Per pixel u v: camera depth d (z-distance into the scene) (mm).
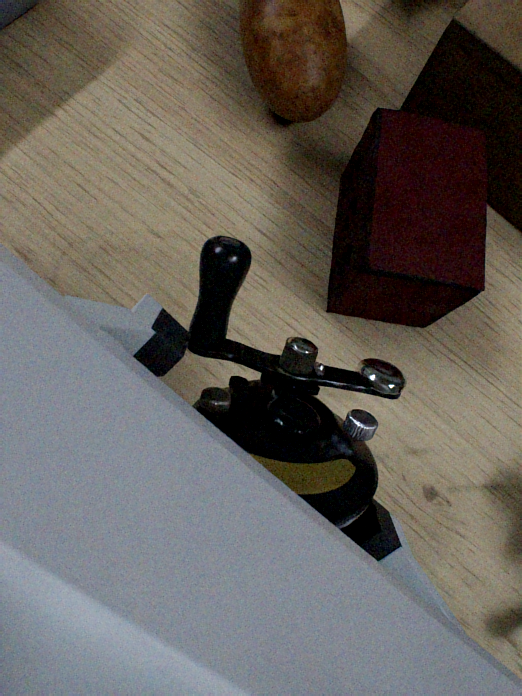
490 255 242
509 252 244
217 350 119
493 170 230
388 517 134
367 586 72
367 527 127
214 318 114
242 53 250
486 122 213
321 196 236
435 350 225
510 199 236
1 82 227
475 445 217
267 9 194
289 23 194
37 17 238
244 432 115
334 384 127
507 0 194
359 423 125
